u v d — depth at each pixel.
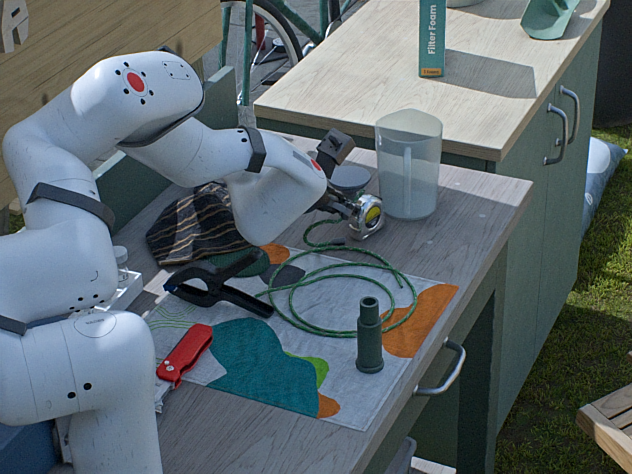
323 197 1.787
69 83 1.797
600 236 3.532
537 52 2.543
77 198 1.279
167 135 1.492
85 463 1.271
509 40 2.601
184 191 2.098
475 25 2.678
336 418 1.578
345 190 1.981
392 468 2.358
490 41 2.600
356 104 2.363
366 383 1.637
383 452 1.708
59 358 1.195
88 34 1.816
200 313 1.788
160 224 1.967
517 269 2.559
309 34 3.983
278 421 1.579
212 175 1.545
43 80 1.738
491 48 2.569
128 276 1.816
